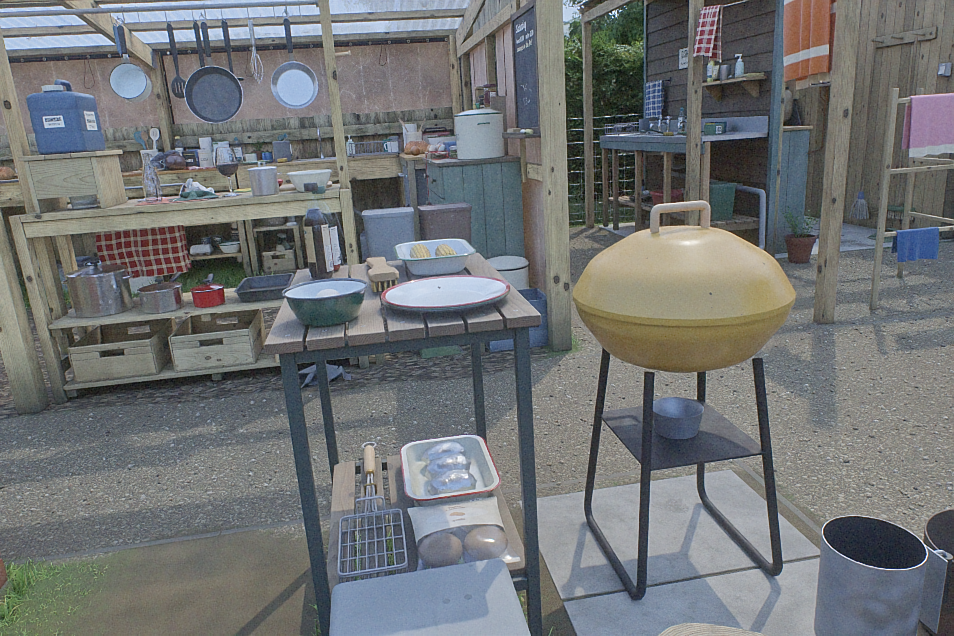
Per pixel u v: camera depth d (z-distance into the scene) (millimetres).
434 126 5744
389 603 1067
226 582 1708
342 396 2872
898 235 3463
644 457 1455
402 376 3059
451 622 1017
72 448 2542
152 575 1756
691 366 1397
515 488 2056
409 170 4492
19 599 1695
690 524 1812
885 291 3890
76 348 2983
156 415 2802
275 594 1651
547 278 3206
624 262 1428
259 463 2326
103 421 2777
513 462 2216
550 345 3286
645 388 1436
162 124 5297
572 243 6053
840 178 3196
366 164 5135
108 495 2178
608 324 1413
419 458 1756
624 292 1382
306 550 1818
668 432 1586
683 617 1480
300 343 1089
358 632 1009
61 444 2584
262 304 3049
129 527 1986
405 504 1562
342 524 1498
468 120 3593
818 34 3187
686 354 1366
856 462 2074
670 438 1590
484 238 3729
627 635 1440
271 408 2795
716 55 4216
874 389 2587
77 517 2059
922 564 1182
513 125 4015
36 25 4580
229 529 1941
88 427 2726
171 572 1763
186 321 3329
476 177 3635
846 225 6006
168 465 2356
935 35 4952
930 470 2002
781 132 4680
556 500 1970
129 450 2493
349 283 1243
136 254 3342
